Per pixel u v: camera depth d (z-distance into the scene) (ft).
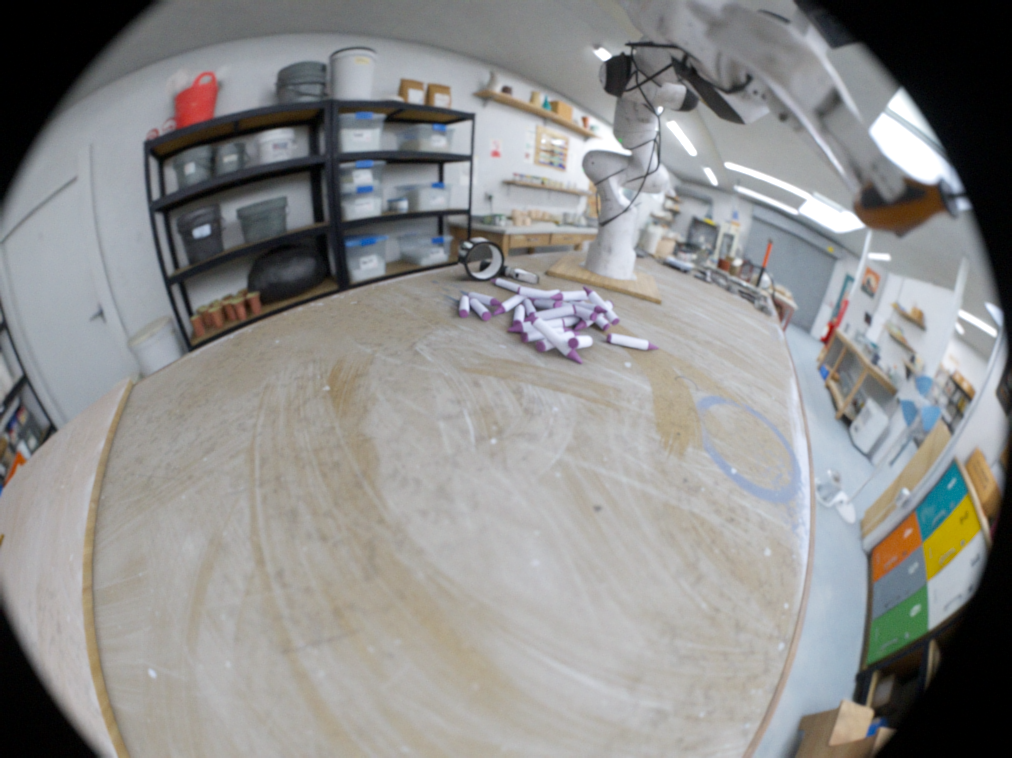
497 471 0.862
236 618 0.429
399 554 0.646
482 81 5.379
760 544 0.620
